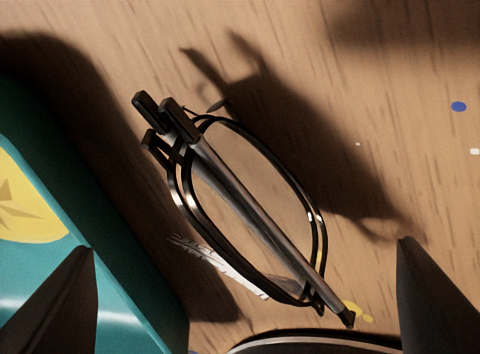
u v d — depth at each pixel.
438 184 0.167
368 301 0.215
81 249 0.127
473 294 0.197
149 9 0.151
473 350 0.094
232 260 0.158
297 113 0.162
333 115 0.159
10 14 0.163
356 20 0.138
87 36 0.162
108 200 0.203
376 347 0.226
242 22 0.146
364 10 0.136
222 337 0.261
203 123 0.158
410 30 0.137
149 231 0.219
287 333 0.241
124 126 0.183
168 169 0.149
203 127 0.156
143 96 0.152
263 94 0.160
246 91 0.161
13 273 0.258
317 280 0.169
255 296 0.231
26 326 0.105
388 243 0.190
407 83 0.147
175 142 0.154
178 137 0.155
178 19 0.150
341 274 0.208
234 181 0.154
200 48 0.155
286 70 0.153
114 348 0.256
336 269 0.206
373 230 0.187
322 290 0.171
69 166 0.184
